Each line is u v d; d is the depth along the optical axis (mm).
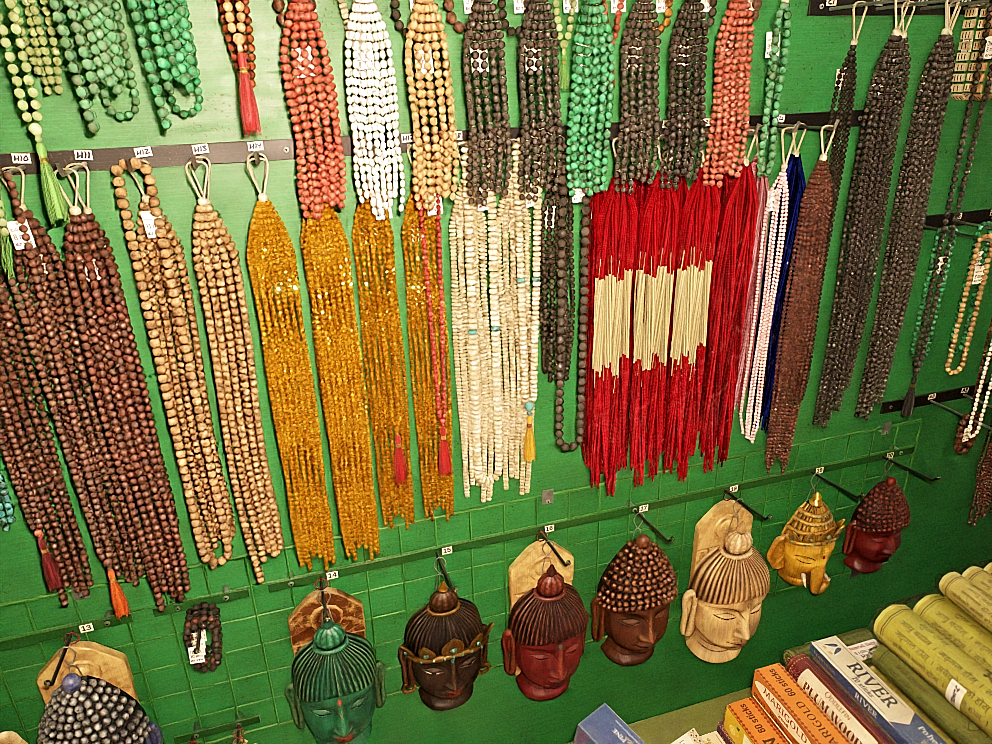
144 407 764
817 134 1009
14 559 885
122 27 656
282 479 955
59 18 565
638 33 735
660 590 1122
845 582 1408
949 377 1280
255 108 637
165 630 986
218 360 766
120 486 849
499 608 1157
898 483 1346
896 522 1259
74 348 774
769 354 1060
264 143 792
